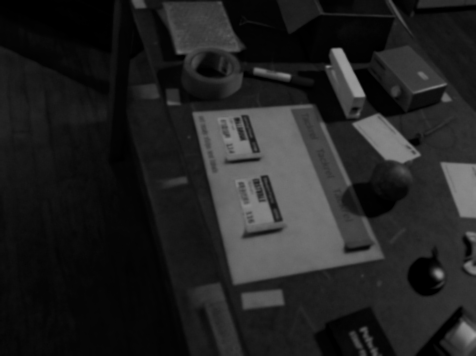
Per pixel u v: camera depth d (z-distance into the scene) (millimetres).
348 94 1305
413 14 3361
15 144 2152
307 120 1281
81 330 1720
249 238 1032
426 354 941
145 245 1956
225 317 1556
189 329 1535
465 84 2984
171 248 1694
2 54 2476
